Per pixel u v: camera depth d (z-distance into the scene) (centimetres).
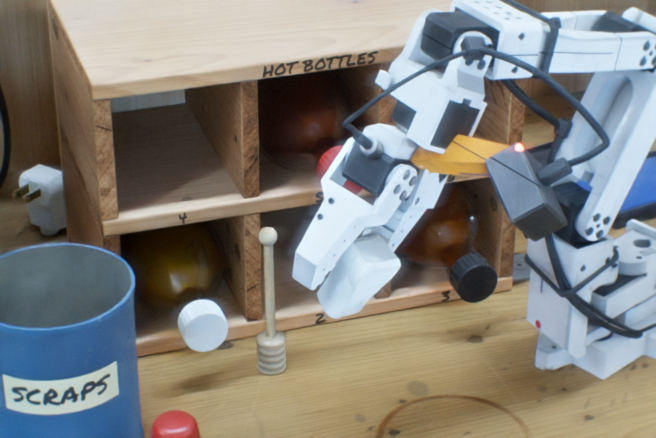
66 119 111.8
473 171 89.0
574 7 144.3
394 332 111.1
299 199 106.4
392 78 90.8
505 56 85.8
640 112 96.5
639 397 104.1
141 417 102.0
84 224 110.9
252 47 102.9
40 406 91.9
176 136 113.8
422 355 108.5
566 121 100.7
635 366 107.3
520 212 84.2
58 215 122.2
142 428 100.1
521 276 117.4
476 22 89.0
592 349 105.7
